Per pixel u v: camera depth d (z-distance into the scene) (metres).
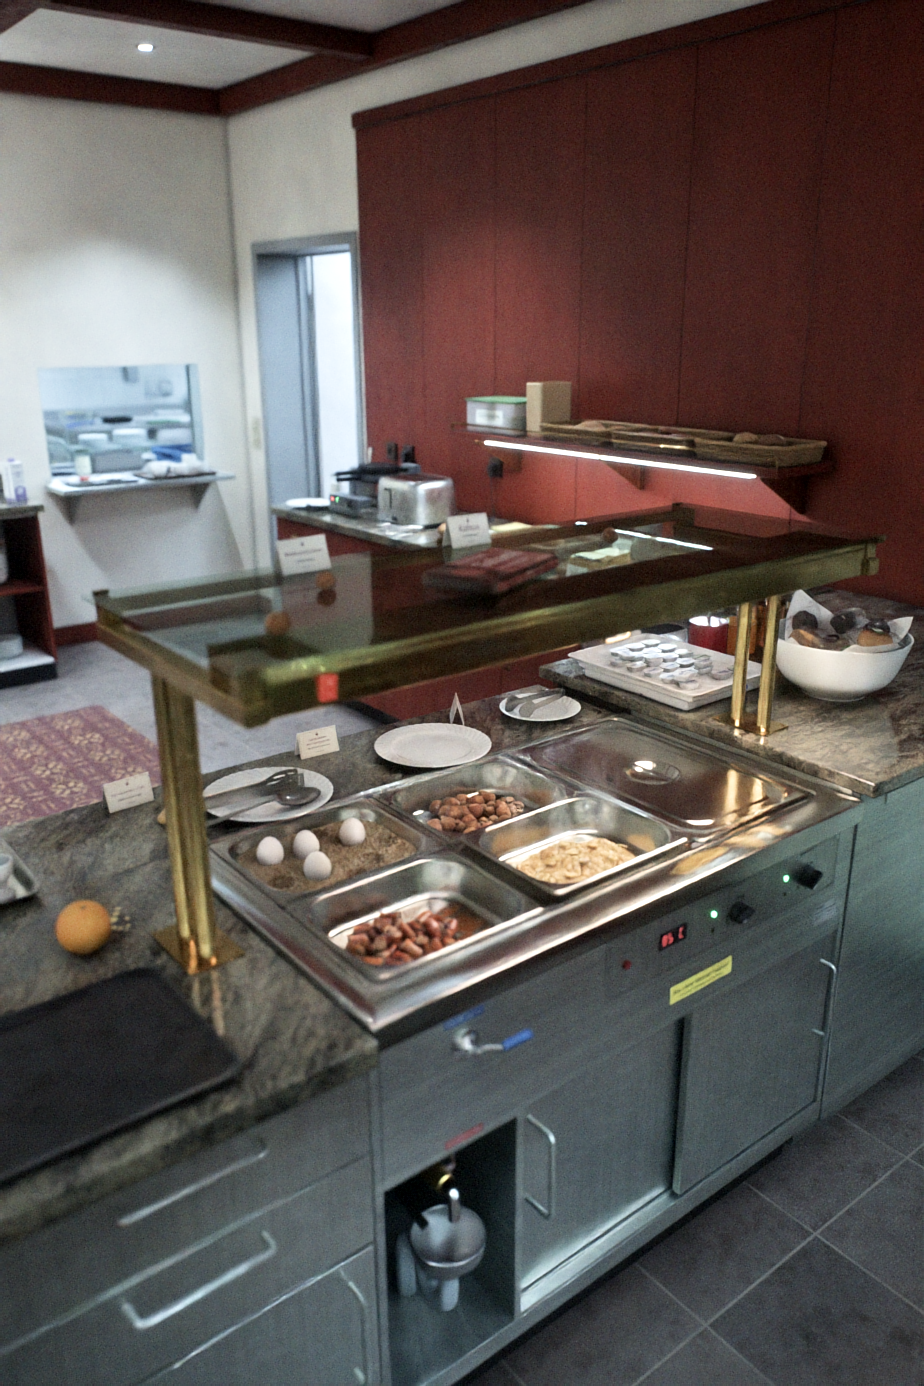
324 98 5.146
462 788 2.195
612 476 4.172
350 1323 1.528
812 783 2.121
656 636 2.764
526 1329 1.811
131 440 7.997
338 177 5.188
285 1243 1.409
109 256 5.713
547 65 3.978
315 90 5.190
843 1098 2.345
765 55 3.305
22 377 5.598
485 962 1.535
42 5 3.907
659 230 3.756
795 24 3.209
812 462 3.362
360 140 4.992
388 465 4.844
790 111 3.278
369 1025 1.397
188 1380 1.365
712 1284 2.039
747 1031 2.027
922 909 2.351
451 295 4.707
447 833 1.919
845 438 3.358
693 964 1.841
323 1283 1.473
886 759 2.134
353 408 6.497
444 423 4.931
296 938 1.597
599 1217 1.921
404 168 4.782
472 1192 1.805
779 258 3.410
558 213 4.112
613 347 4.033
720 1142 2.071
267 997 1.471
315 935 1.606
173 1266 1.303
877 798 2.099
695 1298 2.010
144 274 5.848
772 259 3.430
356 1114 1.430
